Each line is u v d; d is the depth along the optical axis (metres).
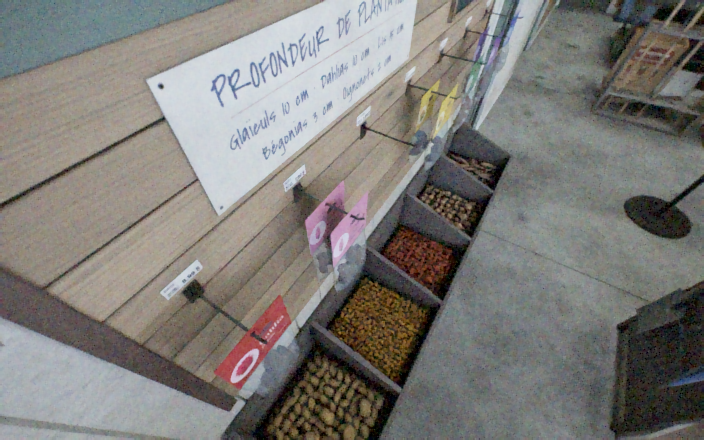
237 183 0.487
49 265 0.310
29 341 0.343
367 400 1.127
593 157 3.137
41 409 0.389
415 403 1.719
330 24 0.516
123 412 0.519
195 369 0.616
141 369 0.477
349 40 0.583
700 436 1.530
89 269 0.346
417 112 1.167
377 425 1.135
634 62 3.511
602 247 2.413
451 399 1.732
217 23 0.352
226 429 0.936
